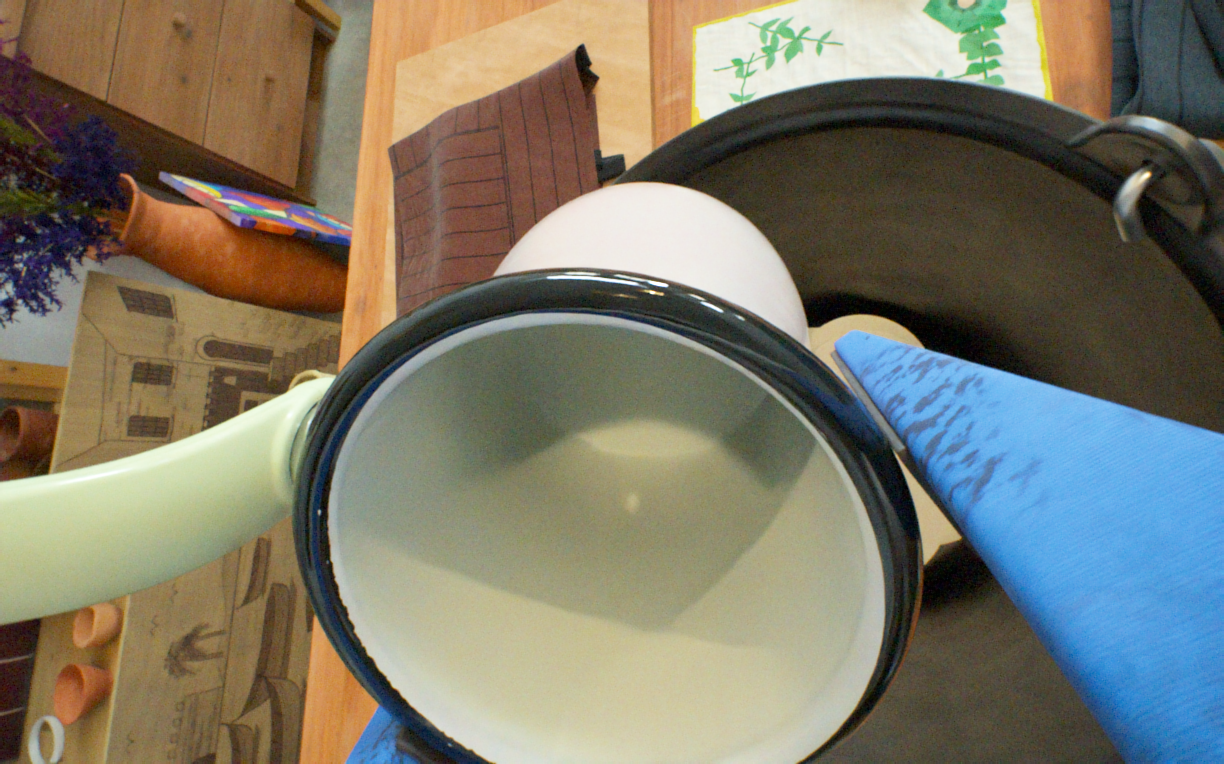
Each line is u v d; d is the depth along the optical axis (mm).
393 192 735
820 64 549
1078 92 459
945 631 355
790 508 116
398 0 817
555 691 102
